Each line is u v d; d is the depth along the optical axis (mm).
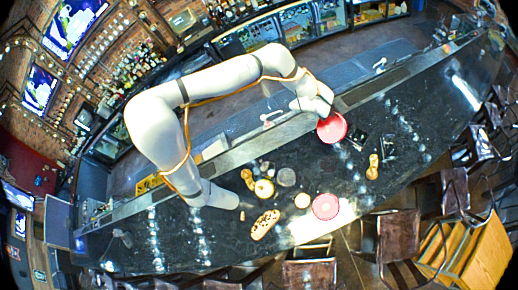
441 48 727
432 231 944
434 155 556
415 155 608
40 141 2192
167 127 253
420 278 390
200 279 1272
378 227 788
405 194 1308
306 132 903
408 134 662
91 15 1190
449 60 653
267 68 392
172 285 1029
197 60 2333
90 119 2239
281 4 1862
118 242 1027
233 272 1593
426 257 759
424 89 698
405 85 764
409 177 585
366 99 849
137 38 2132
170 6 1946
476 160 562
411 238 656
